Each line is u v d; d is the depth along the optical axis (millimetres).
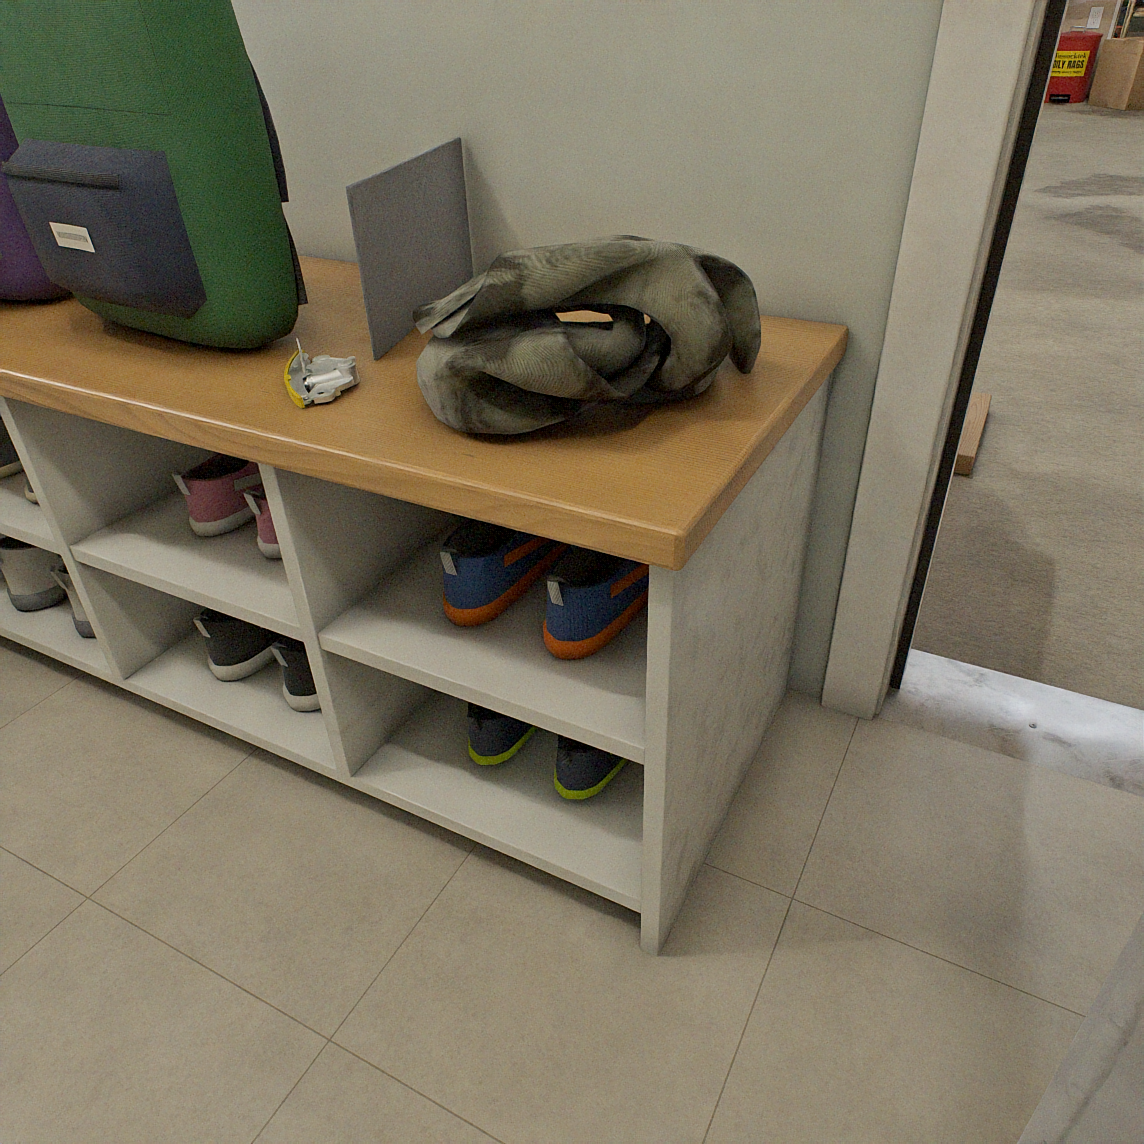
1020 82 669
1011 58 653
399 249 788
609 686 713
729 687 778
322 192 1028
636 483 568
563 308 772
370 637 776
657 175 833
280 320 783
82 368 771
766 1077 696
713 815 855
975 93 674
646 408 668
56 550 938
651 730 636
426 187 832
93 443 915
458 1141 664
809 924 807
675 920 813
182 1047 729
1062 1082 419
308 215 1055
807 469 853
